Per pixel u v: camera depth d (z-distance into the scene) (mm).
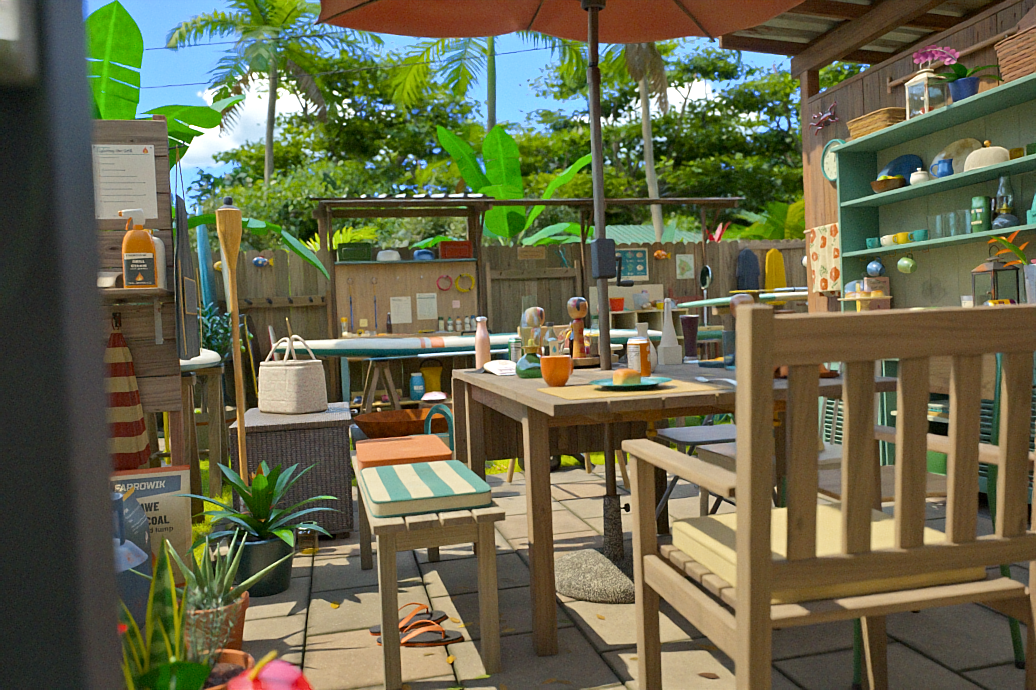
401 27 3319
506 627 2346
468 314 8490
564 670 2043
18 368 427
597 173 2689
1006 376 1243
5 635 427
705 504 2742
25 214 388
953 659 2007
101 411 489
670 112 40512
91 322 478
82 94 482
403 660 2152
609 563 2680
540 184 39038
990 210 3603
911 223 4301
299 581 2874
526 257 8666
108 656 479
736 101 39109
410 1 3157
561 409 1707
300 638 2338
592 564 2692
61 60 447
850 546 1213
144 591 2284
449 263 8436
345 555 3181
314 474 3391
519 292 8657
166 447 5127
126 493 2636
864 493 1208
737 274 9164
